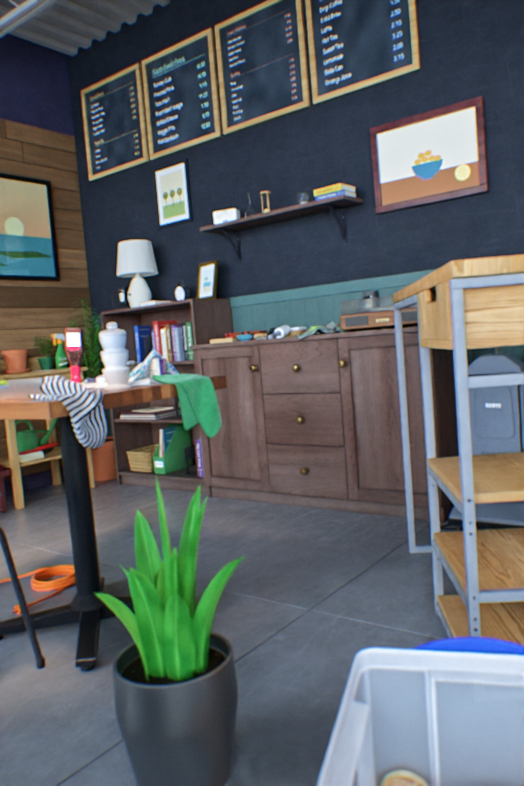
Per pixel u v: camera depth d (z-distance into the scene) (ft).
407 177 10.097
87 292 15.086
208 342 12.030
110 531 10.044
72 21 13.155
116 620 6.656
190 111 12.620
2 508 11.821
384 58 10.103
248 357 10.812
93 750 4.467
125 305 14.440
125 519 10.700
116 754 4.403
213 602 3.945
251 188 11.987
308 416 10.184
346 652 5.590
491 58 9.171
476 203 9.543
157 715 3.707
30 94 13.924
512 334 4.489
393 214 10.355
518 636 5.182
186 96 12.638
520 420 8.822
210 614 3.975
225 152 12.257
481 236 9.556
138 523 4.373
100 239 14.700
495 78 9.171
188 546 4.109
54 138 14.407
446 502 9.153
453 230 9.799
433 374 8.856
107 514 11.131
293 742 4.386
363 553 8.097
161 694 3.698
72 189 14.783
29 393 5.457
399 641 5.708
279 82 11.317
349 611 6.423
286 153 11.439
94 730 4.710
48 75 14.297
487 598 4.587
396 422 9.304
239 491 11.377
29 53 13.911
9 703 5.173
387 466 9.472
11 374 11.922
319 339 9.976
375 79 10.191
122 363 5.846
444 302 4.660
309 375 10.085
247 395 10.918
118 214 14.244
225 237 12.492
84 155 14.712
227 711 3.898
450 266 4.413
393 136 10.157
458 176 9.615
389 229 10.427
